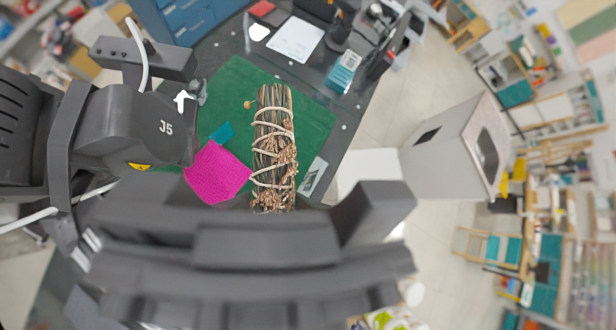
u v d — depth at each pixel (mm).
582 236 1635
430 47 2590
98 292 246
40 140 54
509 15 1974
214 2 1230
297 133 461
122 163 84
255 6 508
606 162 1559
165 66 126
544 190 1298
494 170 1005
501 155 1034
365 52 618
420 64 2336
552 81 2135
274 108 140
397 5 708
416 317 1482
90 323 209
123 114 69
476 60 3135
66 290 214
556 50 1713
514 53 2255
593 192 1690
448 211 1880
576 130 2207
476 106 1040
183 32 1167
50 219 193
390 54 475
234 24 497
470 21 2408
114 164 82
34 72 779
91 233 249
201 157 376
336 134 504
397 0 824
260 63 490
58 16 862
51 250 728
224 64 460
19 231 603
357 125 530
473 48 2971
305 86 512
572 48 1508
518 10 1802
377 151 1240
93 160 71
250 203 136
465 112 1158
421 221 1730
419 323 959
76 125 57
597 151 1782
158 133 96
